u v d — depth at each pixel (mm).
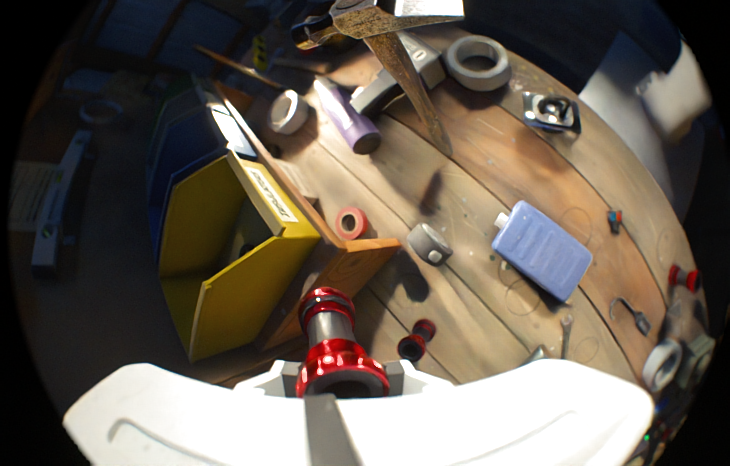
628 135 248
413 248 343
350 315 152
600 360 232
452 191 381
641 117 215
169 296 251
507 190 338
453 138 377
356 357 92
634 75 196
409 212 415
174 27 879
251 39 1549
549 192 304
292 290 271
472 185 365
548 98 223
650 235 196
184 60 1218
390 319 429
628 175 222
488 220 353
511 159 333
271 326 293
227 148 259
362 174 458
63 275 96
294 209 257
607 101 265
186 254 283
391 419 56
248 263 184
